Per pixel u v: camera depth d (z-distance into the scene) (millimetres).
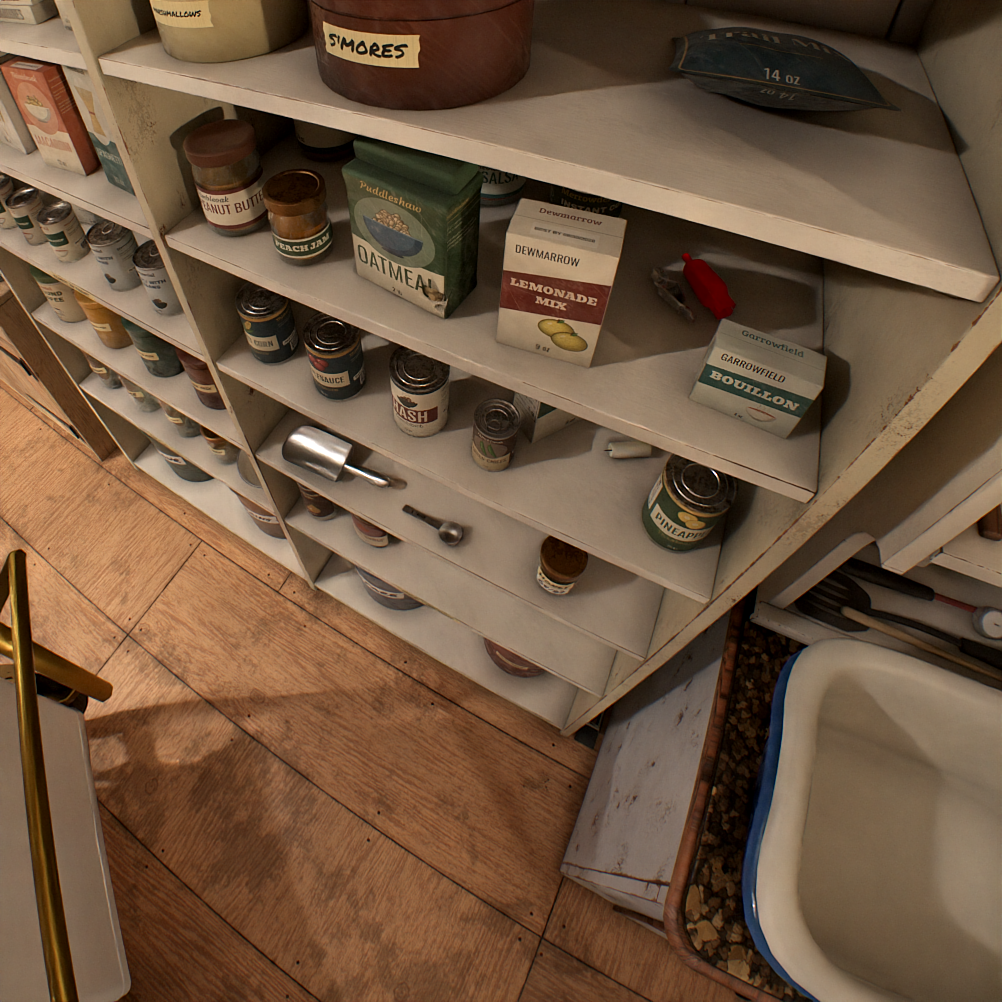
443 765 1236
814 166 347
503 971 934
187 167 730
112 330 1246
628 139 384
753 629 687
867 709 522
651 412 487
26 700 624
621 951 937
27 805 541
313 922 1018
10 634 920
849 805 507
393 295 619
